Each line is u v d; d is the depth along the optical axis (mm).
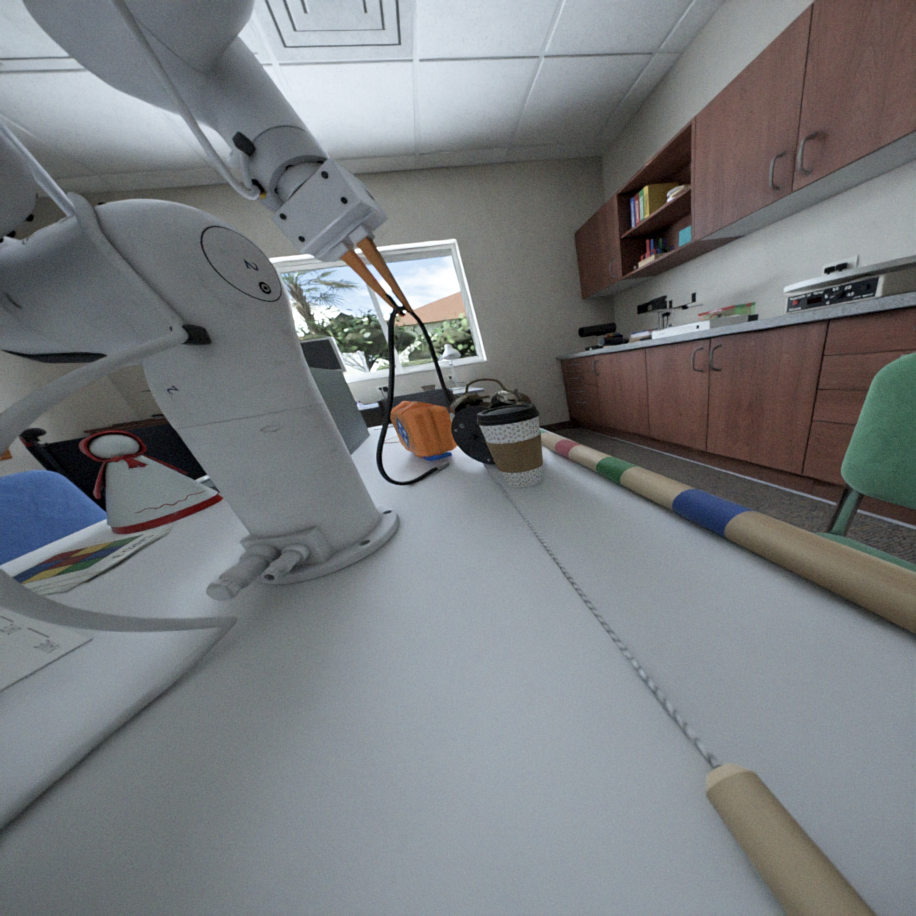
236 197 1988
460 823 89
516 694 121
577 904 73
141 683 155
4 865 96
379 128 1720
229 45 225
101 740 127
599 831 83
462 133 1852
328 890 81
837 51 928
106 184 1803
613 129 2024
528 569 194
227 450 193
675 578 167
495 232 2329
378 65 1383
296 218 297
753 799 76
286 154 265
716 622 138
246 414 190
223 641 175
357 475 261
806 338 1007
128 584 255
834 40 927
